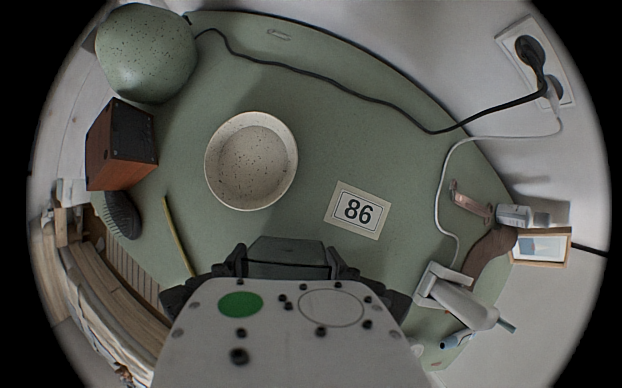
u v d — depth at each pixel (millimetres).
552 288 129
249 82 186
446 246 231
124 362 427
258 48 181
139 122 142
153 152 174
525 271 245
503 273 265
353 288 89
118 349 426
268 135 191
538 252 172
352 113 202
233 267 116
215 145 177
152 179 183
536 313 147
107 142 90
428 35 120
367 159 208
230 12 163
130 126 125
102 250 851
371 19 140
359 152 207
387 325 59
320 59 191
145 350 606
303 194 205
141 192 182
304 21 184
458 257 237
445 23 89
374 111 204
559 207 122
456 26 83
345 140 204
